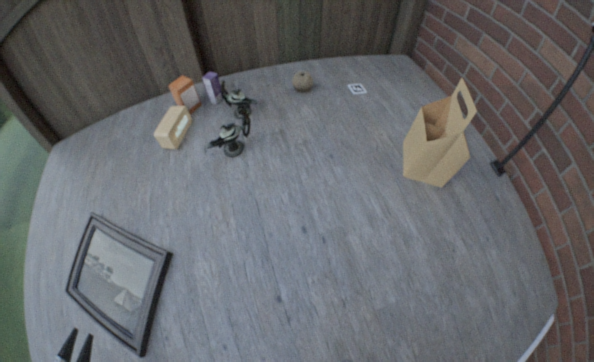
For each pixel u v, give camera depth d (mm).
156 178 554
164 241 460
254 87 754
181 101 628
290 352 342
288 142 616
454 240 455
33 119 555
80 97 701
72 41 479
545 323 259
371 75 806
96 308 330
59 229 440
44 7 270
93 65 624
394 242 464
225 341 349
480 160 589
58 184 534
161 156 595
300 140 620
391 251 453
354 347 344
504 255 414
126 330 323
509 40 425
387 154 596
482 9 470
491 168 572
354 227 486
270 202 520
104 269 397
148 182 547
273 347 347
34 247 382
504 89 529
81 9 401
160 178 554
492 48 513
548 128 382
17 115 449
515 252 412
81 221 466
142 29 621
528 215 469
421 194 528
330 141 618
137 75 778
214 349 336
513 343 267
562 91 251
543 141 413
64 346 168
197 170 568
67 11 365
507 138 574
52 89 568
